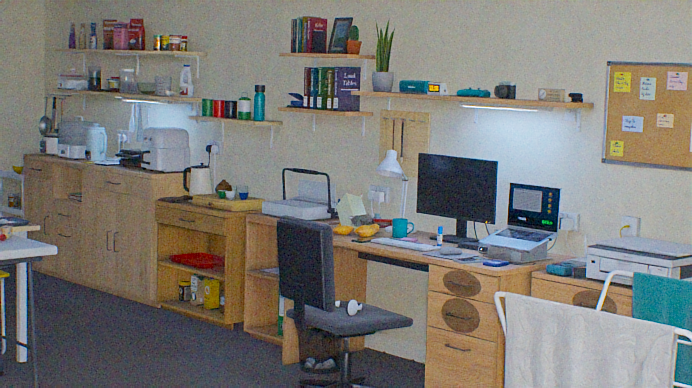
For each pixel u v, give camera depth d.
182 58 8.136
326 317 5.547
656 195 5.479
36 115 9.510
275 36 7.403
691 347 3.236
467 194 6.079
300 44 6.980
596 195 5.721
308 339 6.295
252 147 7.630
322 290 5.359
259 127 7.567
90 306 7.824
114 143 8.821
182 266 7.561
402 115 6.615
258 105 7.339
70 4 9.171
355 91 6.587
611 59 5.617
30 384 5.955
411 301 6.666
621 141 5.586
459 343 5.509
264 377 6.216
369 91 6.595
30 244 5.774
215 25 7.845
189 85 7.896
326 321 5.488
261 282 7.114
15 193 9.455
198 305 7.663
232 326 7.279
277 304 7.217
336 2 6.982
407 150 6.601
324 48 6.998
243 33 7.634
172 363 6.442
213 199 7.347
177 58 8.179
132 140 8.643
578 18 5.741
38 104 9.512
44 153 9.039
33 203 8.862
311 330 5.566
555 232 5.646
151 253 7.760
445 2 6.360
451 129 6.377
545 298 5.389
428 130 6.477
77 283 8.585
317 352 6.639
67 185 8.726
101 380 6.066
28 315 7.504
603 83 5.657
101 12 8.854
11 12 9.275
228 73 7.771
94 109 9.000
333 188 6.894
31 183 8.867
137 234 7.859
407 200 6.646
